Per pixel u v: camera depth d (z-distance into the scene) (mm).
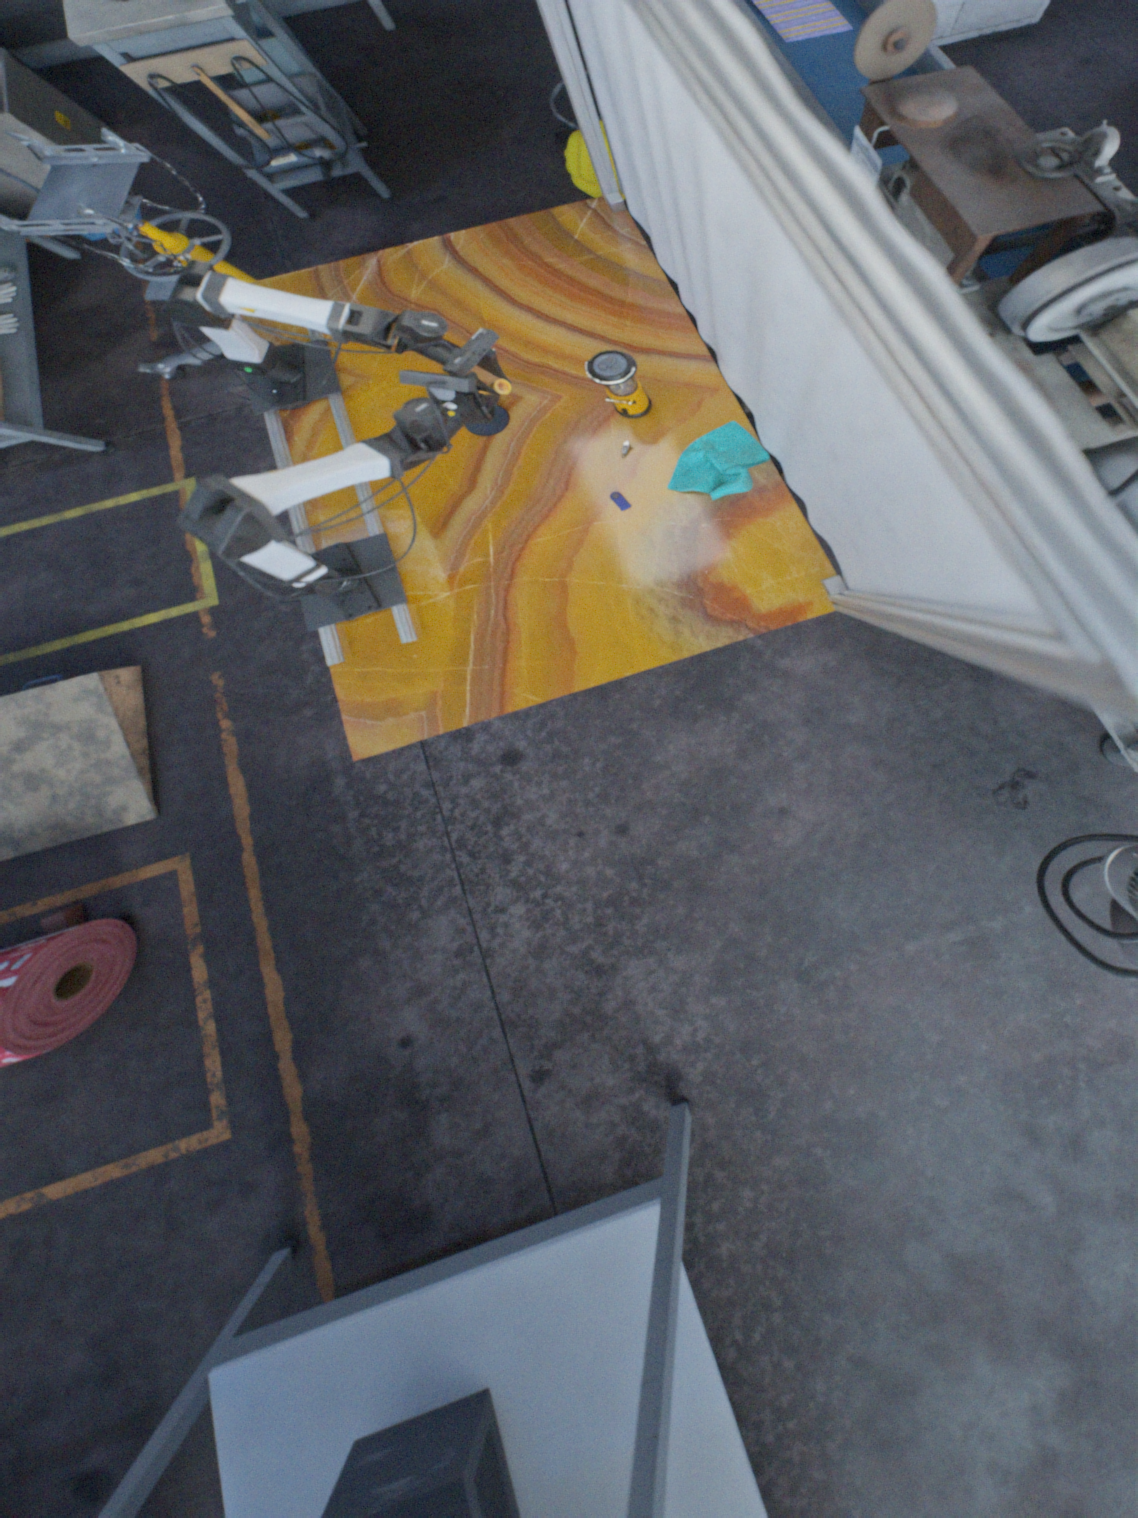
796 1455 1183
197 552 1856
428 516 1107
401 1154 1354
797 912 1496
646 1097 1378
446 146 2426
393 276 1300
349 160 2087
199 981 1474
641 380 1196
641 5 447
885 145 934
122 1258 1305
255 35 1669
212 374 2078
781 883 1518
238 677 1724
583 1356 1081
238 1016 1449
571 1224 1160
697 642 1018
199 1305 1277
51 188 1426
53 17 2451
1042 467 288
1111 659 263
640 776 1610
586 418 1170
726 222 666
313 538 1098
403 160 2405
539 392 1192
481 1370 1078
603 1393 1065
